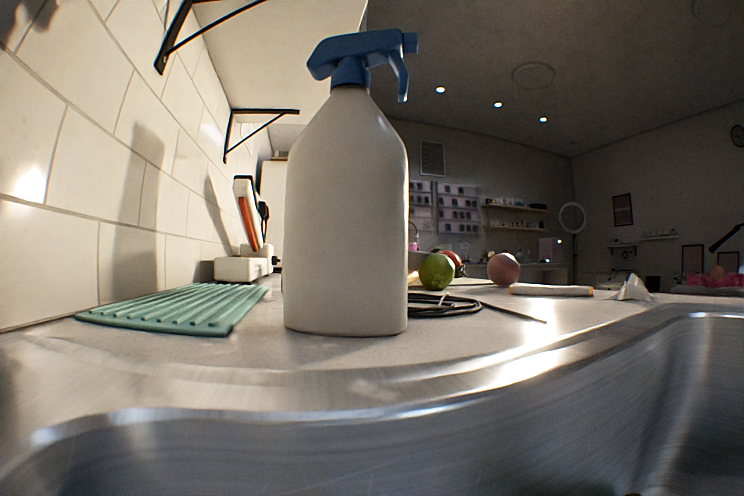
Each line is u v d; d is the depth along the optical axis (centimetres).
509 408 9.1
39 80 6.5
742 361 7.5
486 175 359.6
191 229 41.3
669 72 134.6
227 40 34.1
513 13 143.4
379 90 269.0
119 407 5.4
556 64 189.4
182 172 35.8
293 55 40.9
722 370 9.4
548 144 367.1
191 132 36.9
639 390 11.7
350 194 18.1
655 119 219.2
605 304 24.4
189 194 39.5
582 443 10.0
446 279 46.4
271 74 45.8
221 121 51.4
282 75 46.6
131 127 20.4
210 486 6.2
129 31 14.6
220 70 41.7
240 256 49.4
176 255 35.4
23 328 7.2
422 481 8.0
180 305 21.5
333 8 30.7
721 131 136.4
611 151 319.6
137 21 15.1
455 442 8.5
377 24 172.1
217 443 6.7
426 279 46.8
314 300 18.0
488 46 186.3
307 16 31.8
